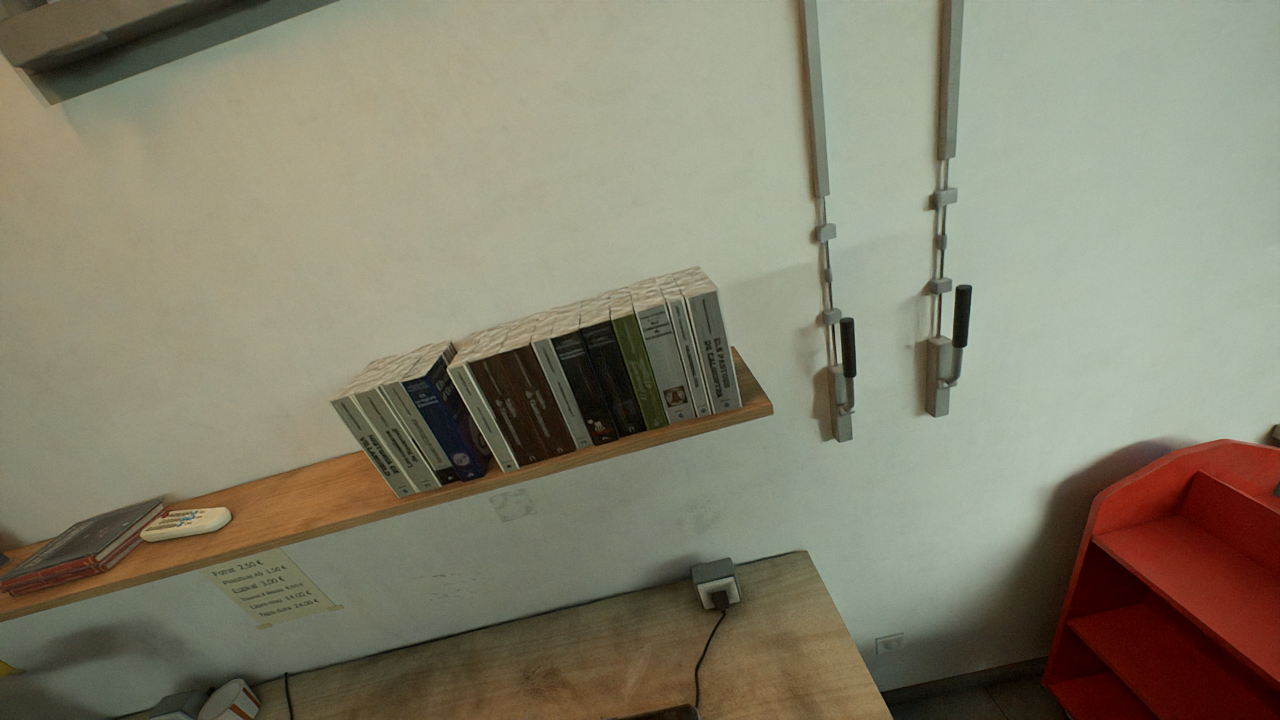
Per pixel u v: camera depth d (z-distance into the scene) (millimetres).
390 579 1024
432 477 644
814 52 589
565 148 639
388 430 602
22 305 692
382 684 1052
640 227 696
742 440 902
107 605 1005
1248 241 772
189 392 777
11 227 641
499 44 578
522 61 588
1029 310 807
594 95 611
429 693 1000
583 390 591
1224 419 959
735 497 974
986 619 1248
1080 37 616
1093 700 1212
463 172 645
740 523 1012
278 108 595
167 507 818
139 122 593
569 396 600
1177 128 679
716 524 1008
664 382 599
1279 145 700
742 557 1065
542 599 1090
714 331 564
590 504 956
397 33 567
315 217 660
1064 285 788
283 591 1018
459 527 963
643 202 679
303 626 1080
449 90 598
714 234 708
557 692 924
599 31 579
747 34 590
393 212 664
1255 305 832
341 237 675
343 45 569
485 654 1044
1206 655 988
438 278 713
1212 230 758
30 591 724
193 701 1063
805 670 833
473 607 1087
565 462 632
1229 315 838
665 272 732
